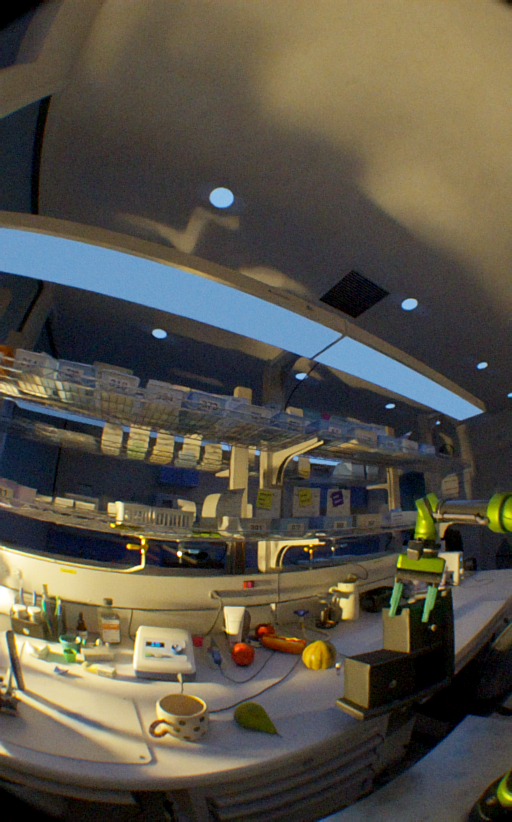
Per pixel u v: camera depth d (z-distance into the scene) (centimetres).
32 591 55.6
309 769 24.9
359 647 68.7
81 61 30.9
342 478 195.1
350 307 198.5
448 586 122.2
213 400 85.1
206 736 27.2
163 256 68.6
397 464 152.3
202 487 427.3
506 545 239.2
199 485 425.9
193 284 77.2
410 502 821.1
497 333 192.2
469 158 75.5
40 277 65.5
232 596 90.0
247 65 51.6
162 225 124.4
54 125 54.3
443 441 437.1
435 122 64.7
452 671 33.6
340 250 141.7
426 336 208.7
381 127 73.8
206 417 85.5
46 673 30.8
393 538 197.3
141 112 65.2
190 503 148.4
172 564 125.9
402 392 141.4
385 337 214.8
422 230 121.3
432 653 39.4
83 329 201.7
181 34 33.7
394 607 44.0
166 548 316.7
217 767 18.7
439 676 34.9
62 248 57.8
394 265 147.4
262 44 42.4
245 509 145.2
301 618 90.2
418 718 79.3
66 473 326.2
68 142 67.4
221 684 48.4
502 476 330.4
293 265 154.0
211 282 76.8
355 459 136.1
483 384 278.4
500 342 202.8
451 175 87.2
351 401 332.7
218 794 15.6
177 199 110.8
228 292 80.9
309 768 25.2
